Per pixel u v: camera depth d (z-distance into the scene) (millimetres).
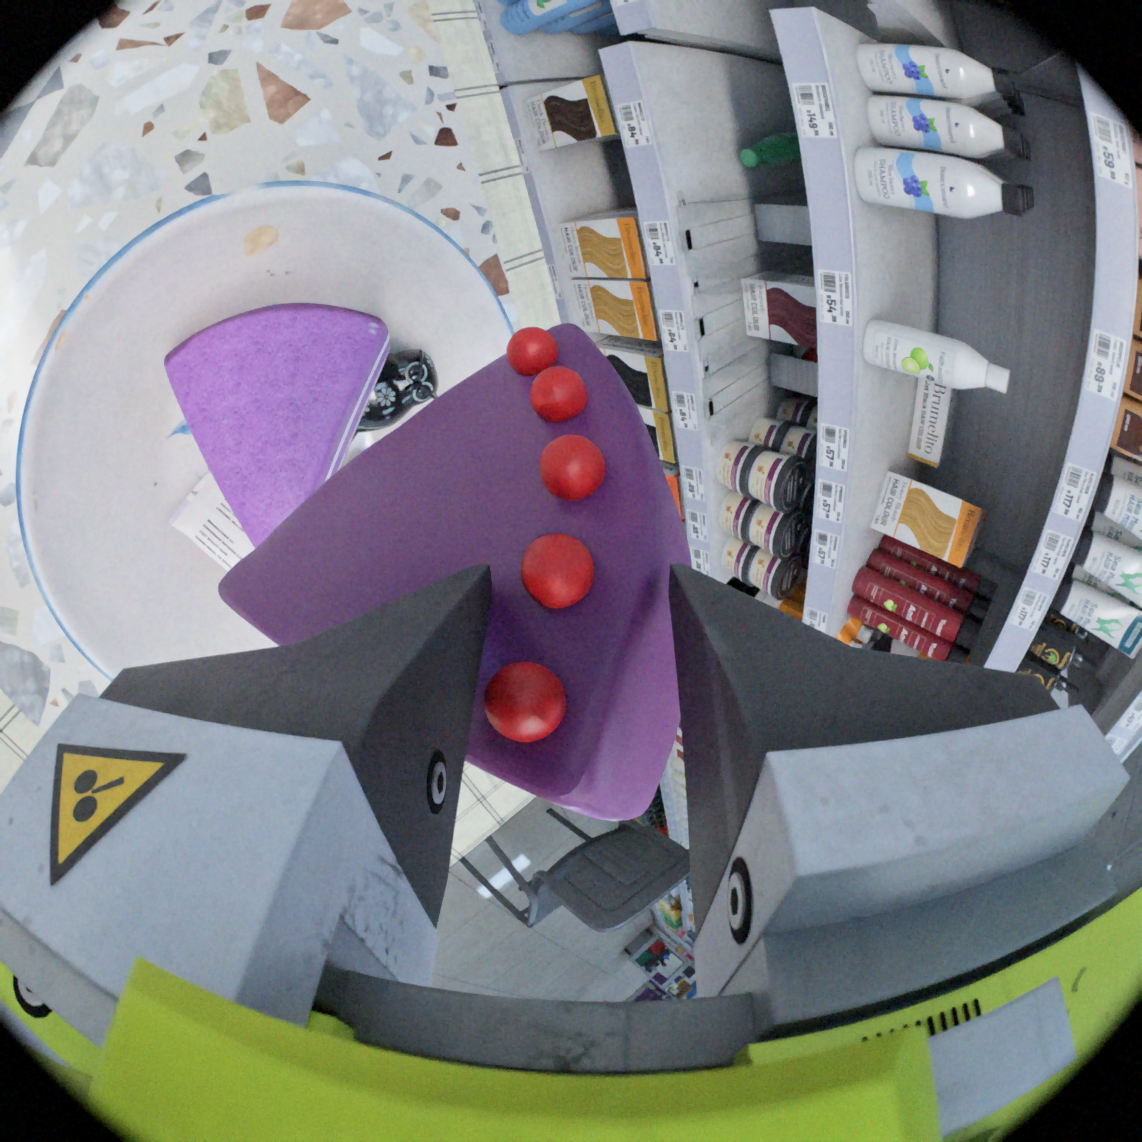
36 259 165
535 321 432
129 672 50
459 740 77
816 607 770
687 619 78
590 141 644
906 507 694
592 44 588
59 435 178
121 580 241
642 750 101
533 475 114
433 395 318
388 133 280
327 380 234
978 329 642
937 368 442
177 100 174
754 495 790
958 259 596
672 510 120
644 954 4759
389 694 51
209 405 221
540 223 721
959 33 300
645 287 689
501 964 2981
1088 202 340
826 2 411
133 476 243
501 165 345
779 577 850
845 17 415
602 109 522
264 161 239
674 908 3746
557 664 91
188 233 177
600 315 792
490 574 101
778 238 645
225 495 229
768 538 811
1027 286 523
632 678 91
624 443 109
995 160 384
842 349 503
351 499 135
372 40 229
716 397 750
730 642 61
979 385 423
